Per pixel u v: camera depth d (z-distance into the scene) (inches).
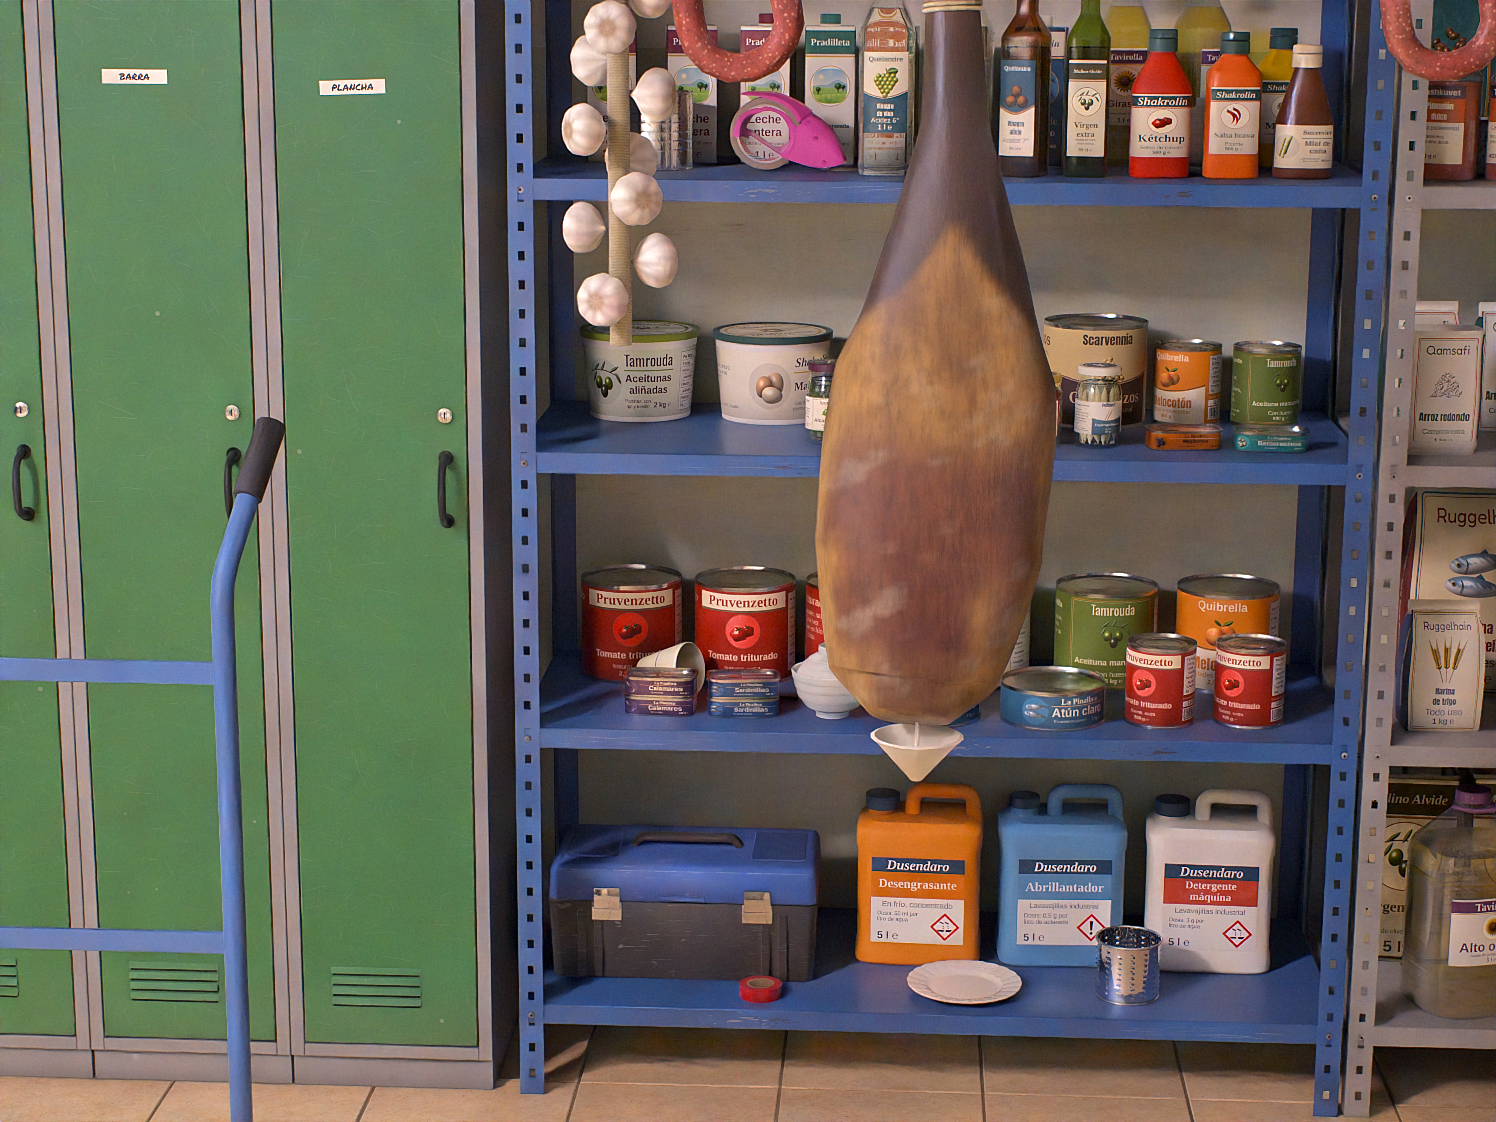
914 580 106.69
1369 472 147.30
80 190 148.10
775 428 157.50
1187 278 163.28
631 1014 156.67
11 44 146.60
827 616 108.70
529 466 149.95
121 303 149.32
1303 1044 165.74
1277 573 166.84
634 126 150.92
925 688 107.75
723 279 164.93
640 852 161.45
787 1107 156.37
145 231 148.38
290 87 146.23
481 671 152.65
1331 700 163.19
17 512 150.67
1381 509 147.70
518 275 147.70
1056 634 162.60
